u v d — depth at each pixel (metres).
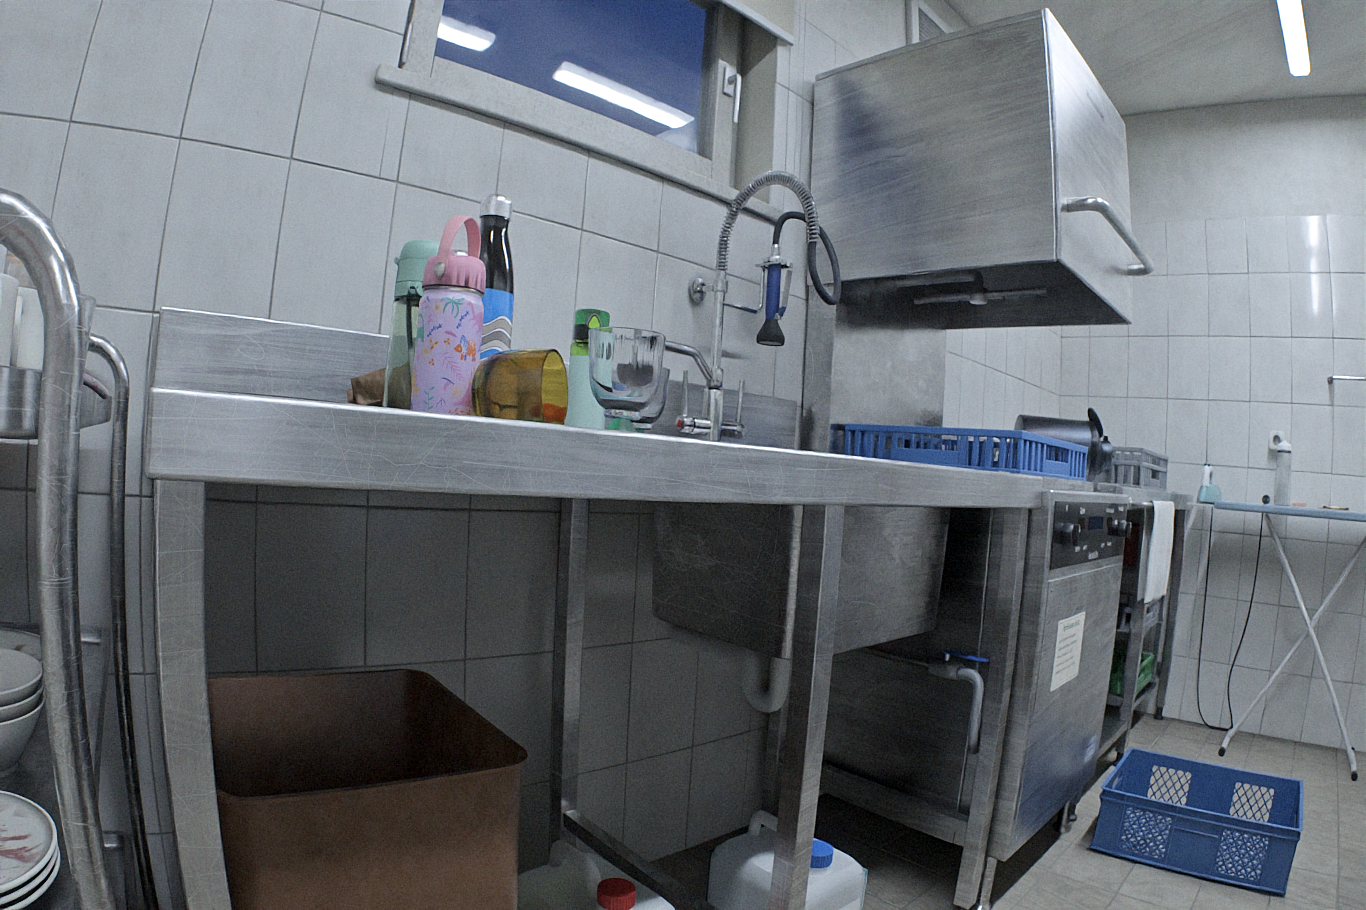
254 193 1.023
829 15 1.996
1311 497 2.371
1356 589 2.185
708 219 1.707
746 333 1.810
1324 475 2.328
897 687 1.648
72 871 0.265
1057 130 1.404
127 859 0.774
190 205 0.949
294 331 1.069
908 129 1.691
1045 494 1.409
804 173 1.936
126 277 0.887
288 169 1.061
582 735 1.530
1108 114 1.702
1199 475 2.773
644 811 1.657
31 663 0.499
